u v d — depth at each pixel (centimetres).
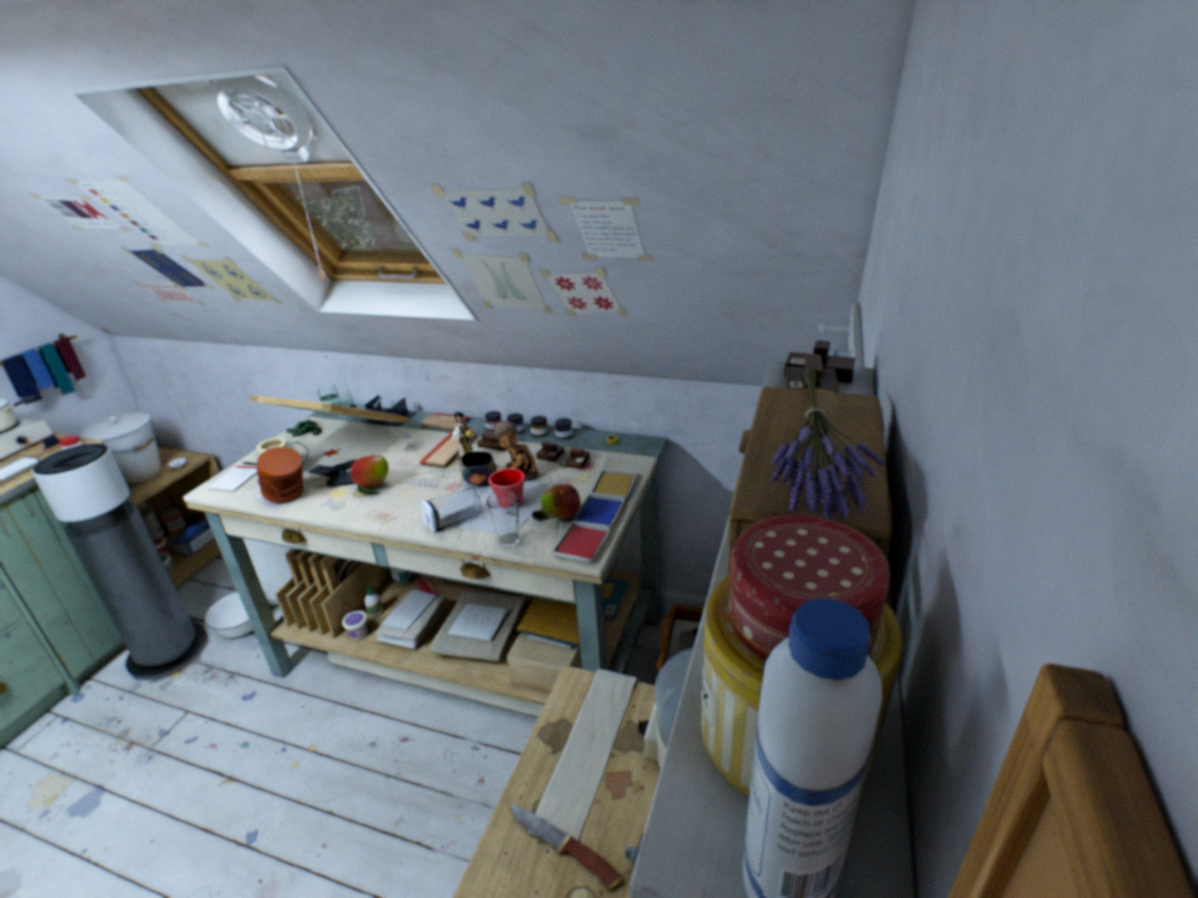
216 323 269.6
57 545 244.7
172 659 268.7
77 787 220.8
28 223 219.2
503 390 254.6
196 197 185.1
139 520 248.0
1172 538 15.9
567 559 179.6
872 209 134.6
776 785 29.6
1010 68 36.3
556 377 244.2
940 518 42.6
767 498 56.3
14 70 147.6
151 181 180.1
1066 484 22.8
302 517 204.5
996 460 31.6
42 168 184.8
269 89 156.1
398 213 170.9
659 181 140.2
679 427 237.7
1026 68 33.0
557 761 136.5
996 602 29.1
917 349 60.0
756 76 111.5
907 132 87.5
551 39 113.0
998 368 32.9
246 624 277.7
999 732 26.7
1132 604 17.4
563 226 161.7
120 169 177.5
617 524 192.7
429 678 247.1
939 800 34.6
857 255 148.9
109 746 235.2
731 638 40.1
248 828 206.0
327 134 169.9
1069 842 15.4
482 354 243.5
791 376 95.1
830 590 36.1
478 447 238.9
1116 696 17.7
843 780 28.5
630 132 129.1
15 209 211.6
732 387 223.8
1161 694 15.6
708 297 177.6
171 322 279.3
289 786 218.5
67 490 223.8
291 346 276.4
